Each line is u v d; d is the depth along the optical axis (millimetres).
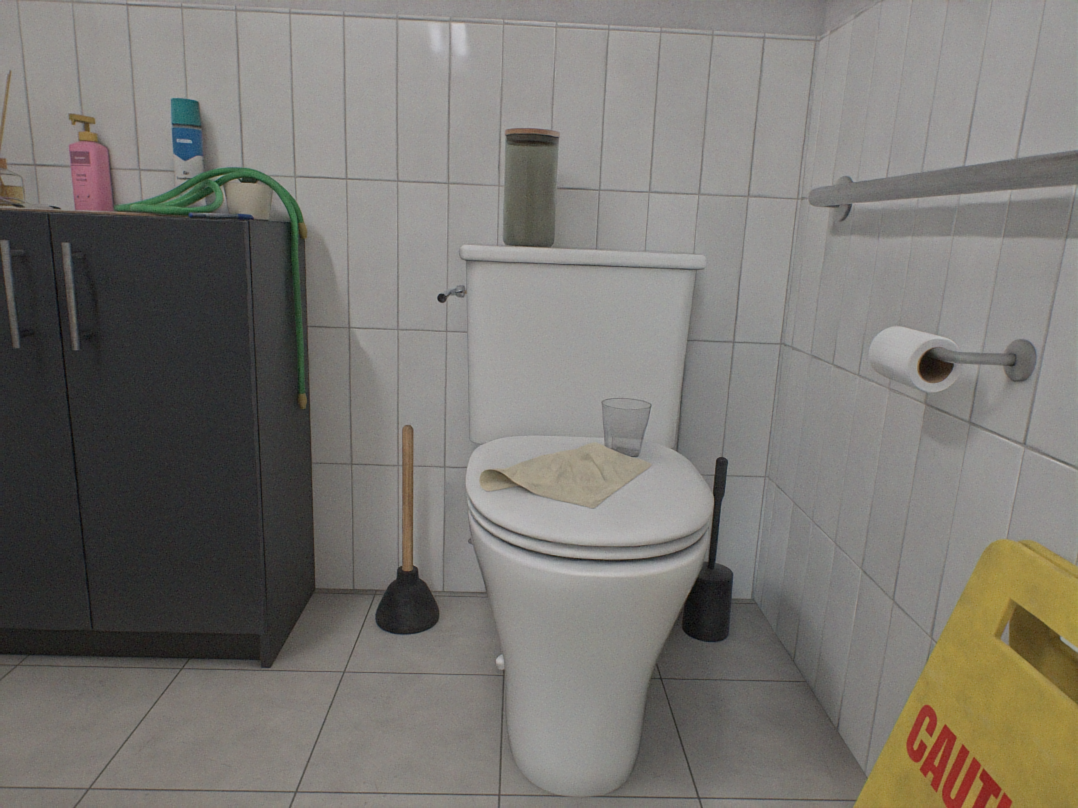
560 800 1078
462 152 1467
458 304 1535
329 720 1231
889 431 1116
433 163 1470
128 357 1211
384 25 1411
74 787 1065
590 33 1424
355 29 1411
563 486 1051
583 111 1456
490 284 1326
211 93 1431
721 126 1469
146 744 1157
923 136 1049
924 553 1011
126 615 1315
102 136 1443
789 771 1157
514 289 1329
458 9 1418
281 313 1362
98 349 1206
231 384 1225
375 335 1545
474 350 1361
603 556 914
